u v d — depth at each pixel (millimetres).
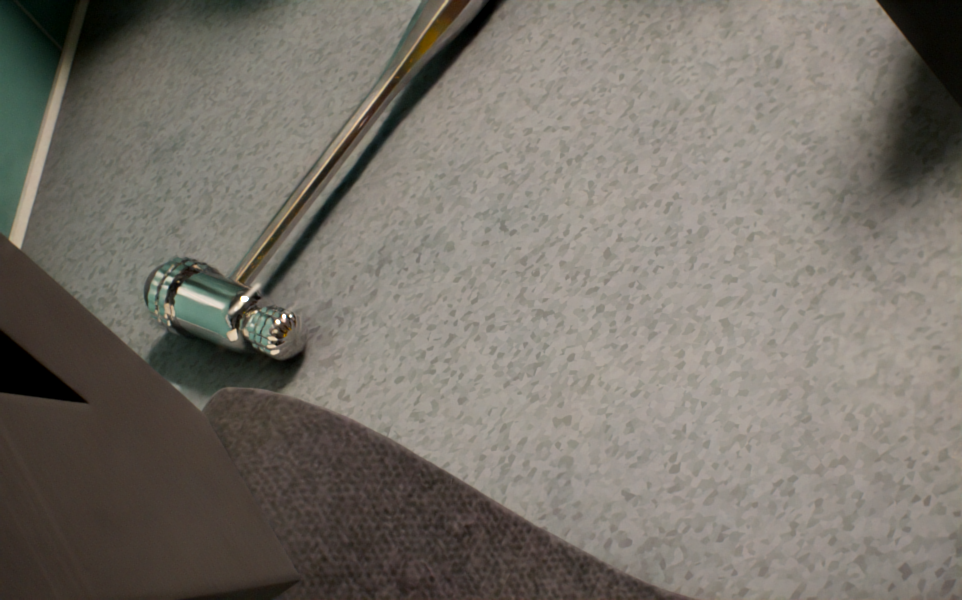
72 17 723
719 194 481
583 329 479
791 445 421
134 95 670
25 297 92
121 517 85
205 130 631
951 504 390
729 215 475
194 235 597
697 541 420
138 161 642
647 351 462
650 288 474
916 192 446
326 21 631
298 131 601
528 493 455
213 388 546
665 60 524
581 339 477
